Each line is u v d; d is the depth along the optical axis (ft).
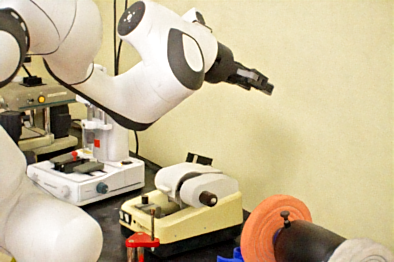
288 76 6.262
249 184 6.818
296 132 6.271
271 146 6.528
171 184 6.156
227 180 6.195
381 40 5.483
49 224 4.567
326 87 5.951
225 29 6.807
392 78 5.450
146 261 5.990
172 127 7.634
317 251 4.919
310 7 5.977
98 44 4.659
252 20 6.516
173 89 5.083
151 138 7.954
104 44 8.444
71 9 4.481
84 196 6.851
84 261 4.587
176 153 7.637
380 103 5.560
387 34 5.436
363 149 5.739
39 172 7.098
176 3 7.323
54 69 4.784
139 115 5.219
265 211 5.232
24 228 4.636
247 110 6.713
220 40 6.880
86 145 8.438
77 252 4.545
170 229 5.939
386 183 5.611
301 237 5.045
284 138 6.391
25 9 4.329
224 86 6.918
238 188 6.946
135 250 6.159
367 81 5.628
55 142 8.169
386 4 5.411
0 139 4.426
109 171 7.055
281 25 6.251
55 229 4.540
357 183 5.828
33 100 7.835
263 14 6.401
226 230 6.221
